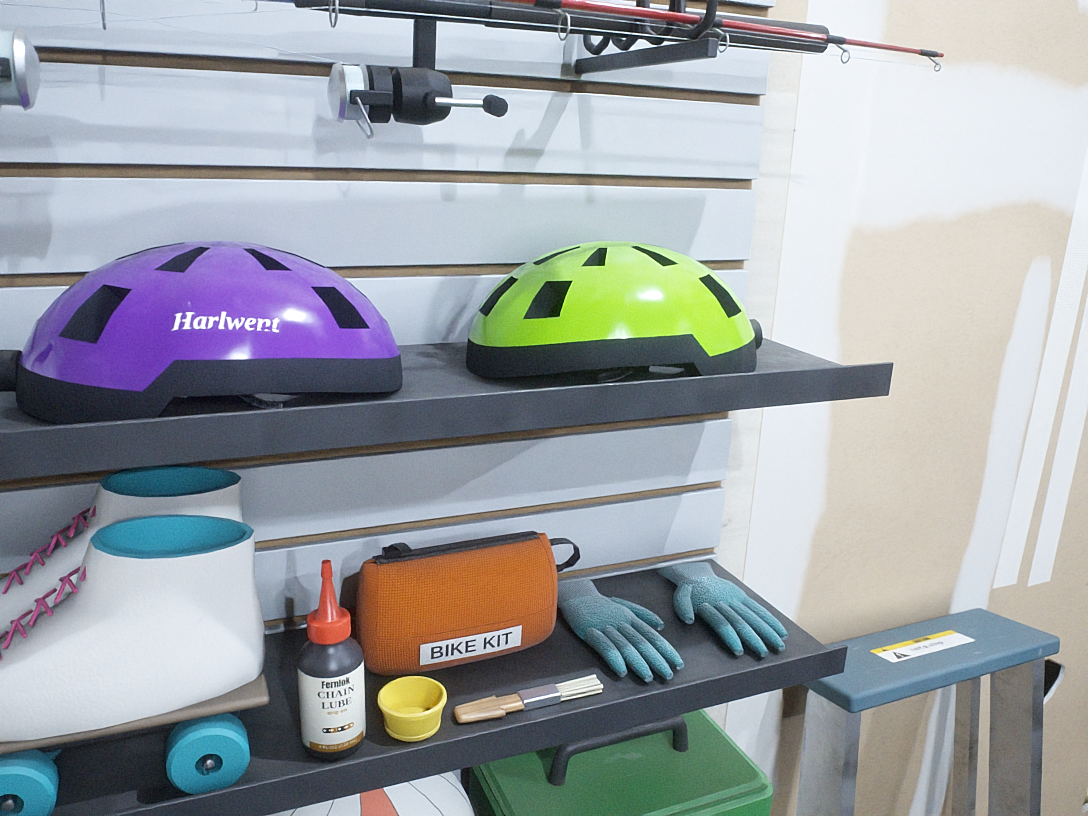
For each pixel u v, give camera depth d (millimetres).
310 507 766
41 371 516
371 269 739
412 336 759
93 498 692
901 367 1025
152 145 638
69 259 638
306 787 592
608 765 860
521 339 631
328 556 786
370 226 718
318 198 696
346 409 528
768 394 654
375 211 717
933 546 1139
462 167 735
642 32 642
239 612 583
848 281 957
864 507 1066
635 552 923
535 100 743
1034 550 1231
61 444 470
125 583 534
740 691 732
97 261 645
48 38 594
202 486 691
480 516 848
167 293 519
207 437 500
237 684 595
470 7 611
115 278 528
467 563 728
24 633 532
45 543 686
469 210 748
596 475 876
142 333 508
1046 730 1382
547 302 649
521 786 827
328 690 604
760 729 1106
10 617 608
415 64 619
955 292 1026
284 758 625
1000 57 954
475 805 869
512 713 687
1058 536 1244
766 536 1015
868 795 1239
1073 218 1071
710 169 829
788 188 892
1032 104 992
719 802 821
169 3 617
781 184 887
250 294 526
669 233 831
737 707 1077
